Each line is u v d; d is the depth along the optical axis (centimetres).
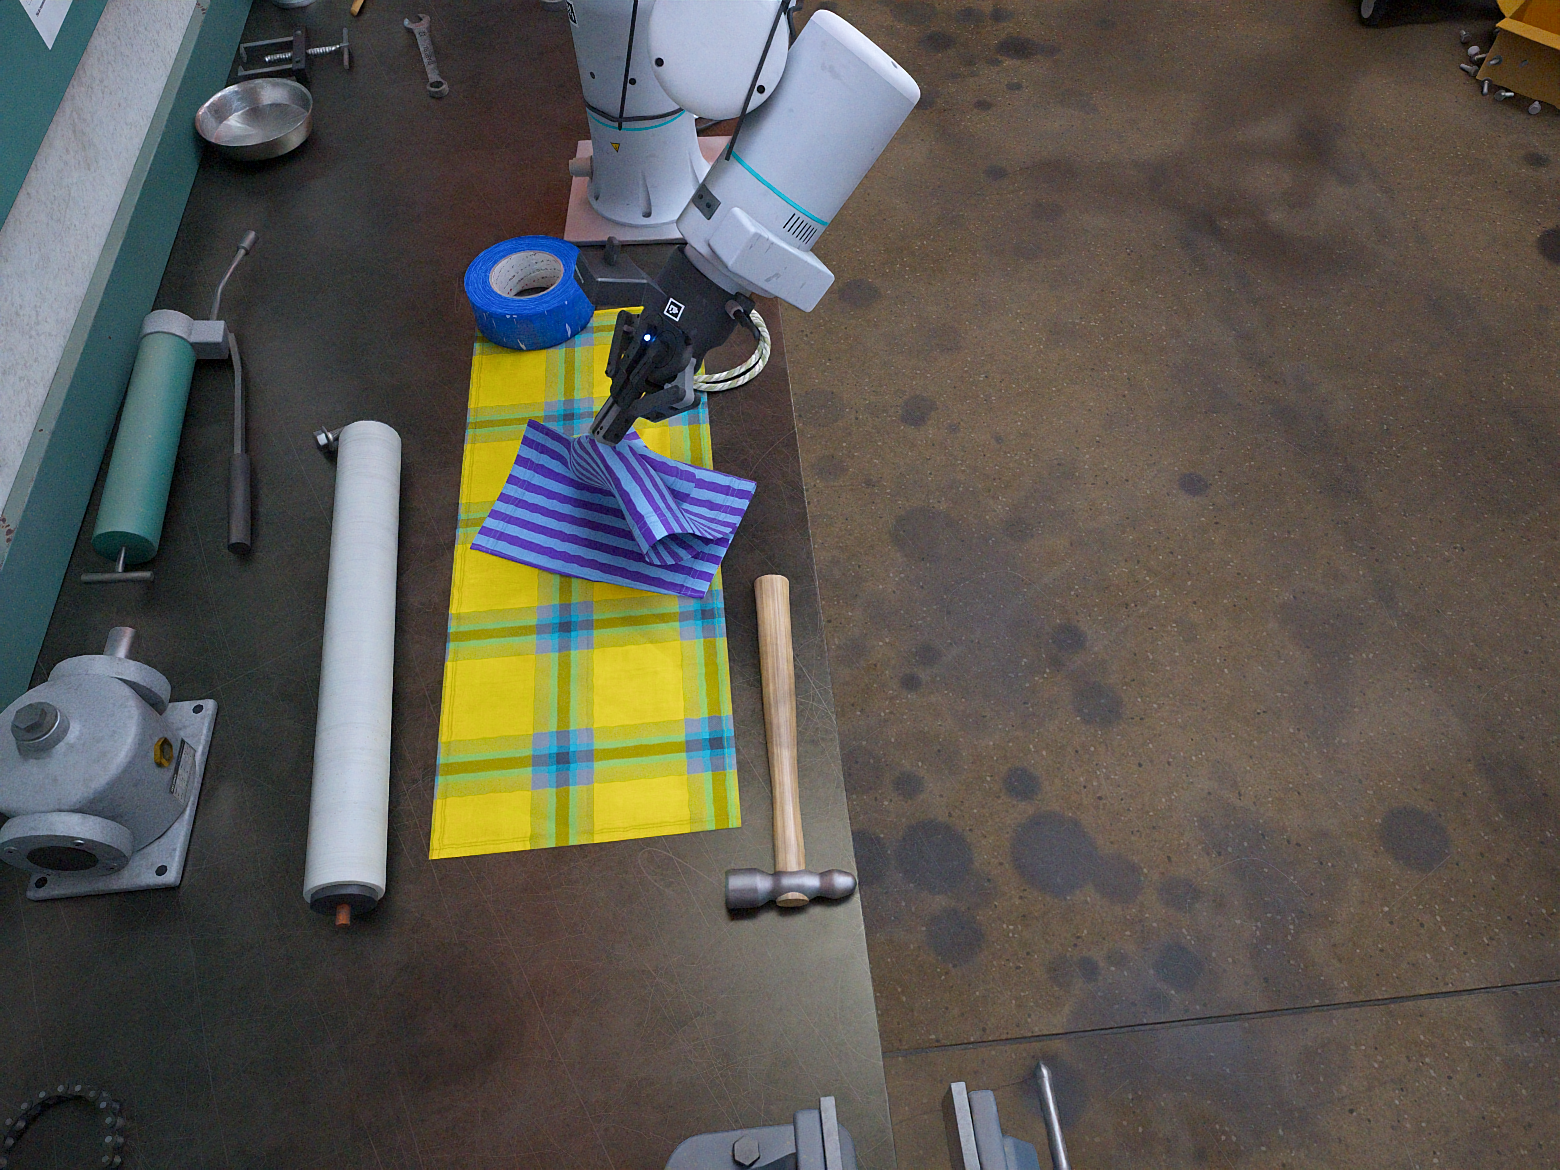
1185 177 278.4
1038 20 320.5
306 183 143.2
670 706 98.9
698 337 88.2
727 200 82.8
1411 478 222.7
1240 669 199.3
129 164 132.9
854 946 86.7
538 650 102.4
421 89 154.5
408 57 159.1
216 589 107.5
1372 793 185.4
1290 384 237.9
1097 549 215.0
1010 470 226.7
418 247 135.4
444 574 107.8
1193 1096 160.3
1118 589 209.7
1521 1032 163.9
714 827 92.4
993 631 205.2
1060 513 220.1
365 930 88.4
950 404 237.3
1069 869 179.6
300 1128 80.4
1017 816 184.9
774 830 90.4
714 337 88.9
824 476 227.1
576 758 96.2
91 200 124.0
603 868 90.8
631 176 131.2
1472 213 267.7
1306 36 312.2
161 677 93.9
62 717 84.5
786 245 83.1
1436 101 293.4
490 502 112.4
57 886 89.9
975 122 293.7
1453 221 266.2
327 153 146.7
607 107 124.6
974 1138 65.4
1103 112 294.7
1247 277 257.1
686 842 91.8
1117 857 180.5
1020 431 232.5
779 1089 81.0
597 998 85.0
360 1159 79.2
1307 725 192.8
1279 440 229.2
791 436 116.6
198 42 149.0
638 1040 83.2
